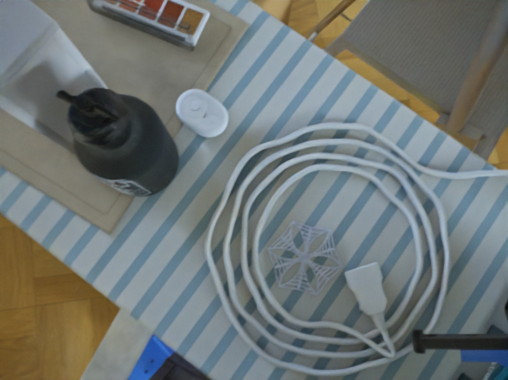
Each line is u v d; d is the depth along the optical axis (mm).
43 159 461
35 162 461
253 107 473
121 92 474
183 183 459
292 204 456
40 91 353
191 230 451
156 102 472
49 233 450
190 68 479
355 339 428
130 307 438
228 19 488
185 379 495
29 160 461
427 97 604
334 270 445
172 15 482
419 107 1420
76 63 367
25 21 315
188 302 439
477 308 439
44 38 318
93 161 356
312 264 443
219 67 479
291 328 435
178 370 513
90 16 489
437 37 617
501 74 608
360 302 428
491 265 446
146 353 829
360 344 433
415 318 437
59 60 347
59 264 1331
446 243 444
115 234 450
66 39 338
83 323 1303
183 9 483
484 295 441
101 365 834
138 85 475
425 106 1420
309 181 460
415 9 623
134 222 452
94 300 1314
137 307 438
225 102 474
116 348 839
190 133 468
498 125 799
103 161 354
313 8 1476
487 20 621
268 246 449
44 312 1307
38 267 1329
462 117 556
